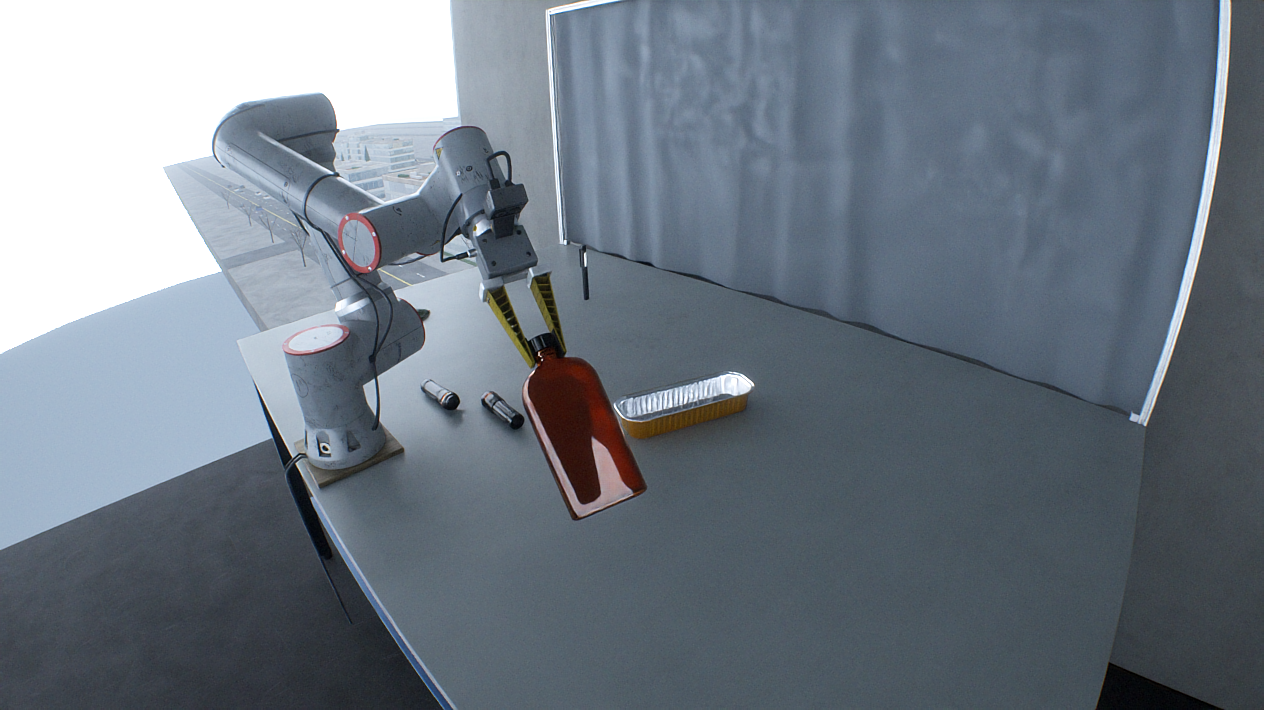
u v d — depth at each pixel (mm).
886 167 1220
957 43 999
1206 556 916
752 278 1602
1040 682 478
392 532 776
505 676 564
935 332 1242
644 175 1799
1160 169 772
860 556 702
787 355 1251
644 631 620
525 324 1464
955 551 686
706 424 1018
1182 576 970
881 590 644
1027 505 744
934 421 977
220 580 1616
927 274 1214
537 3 1937
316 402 860
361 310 947
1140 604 1067
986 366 1289
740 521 785
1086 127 863
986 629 561
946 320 1216
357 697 1283
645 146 1756
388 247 684
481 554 741
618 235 1976
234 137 749
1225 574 876
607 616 643
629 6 1606
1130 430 875
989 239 1083
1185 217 753
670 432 1000
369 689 1311
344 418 890
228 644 1382
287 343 862
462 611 649
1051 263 991
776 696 527
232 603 1532
